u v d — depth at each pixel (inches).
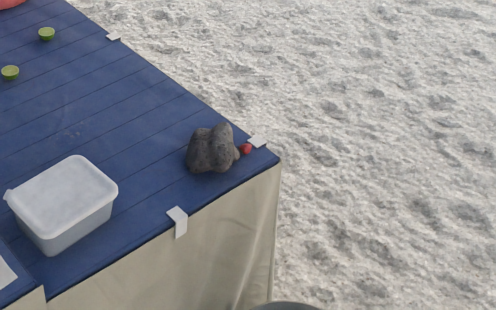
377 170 109.19
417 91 123.84
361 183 107.14
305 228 100.58
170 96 70.99
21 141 66.38
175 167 62.95
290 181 107.76
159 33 141.04
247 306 71.90
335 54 133.20
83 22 82.57
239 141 65.40
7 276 51.39
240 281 67.10
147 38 139.78
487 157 110.93
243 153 63.76
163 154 64.33
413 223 101.02
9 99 71.51
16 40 80.04
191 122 67.73
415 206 103.45
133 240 56.61
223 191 60.86
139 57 76.56
